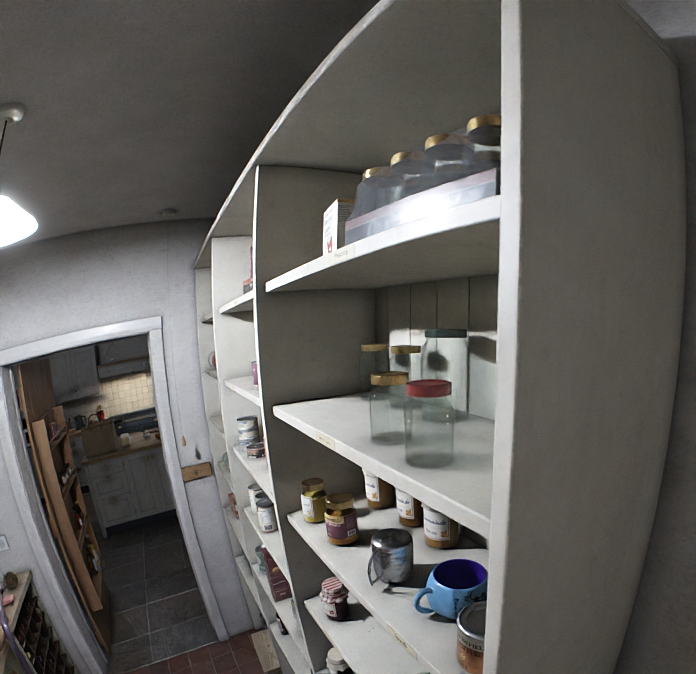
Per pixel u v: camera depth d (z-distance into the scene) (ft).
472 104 1.670
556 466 1.147
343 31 1.666
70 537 6.007
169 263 5.429
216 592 7.776
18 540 4.602
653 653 1.989
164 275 5.447
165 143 2.620
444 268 1.959
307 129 1.816
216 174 3.827
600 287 1.059
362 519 3.189
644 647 2.029
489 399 2.482
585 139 0.853
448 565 2.311
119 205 3.744
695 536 1.702
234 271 4.315
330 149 2.168
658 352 1.394
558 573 1.335
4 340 3.718
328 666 3.632
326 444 2.160
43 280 3.930
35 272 3.769
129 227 4.688
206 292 6.008
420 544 2.863
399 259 1.636
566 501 1.235
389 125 1.902
